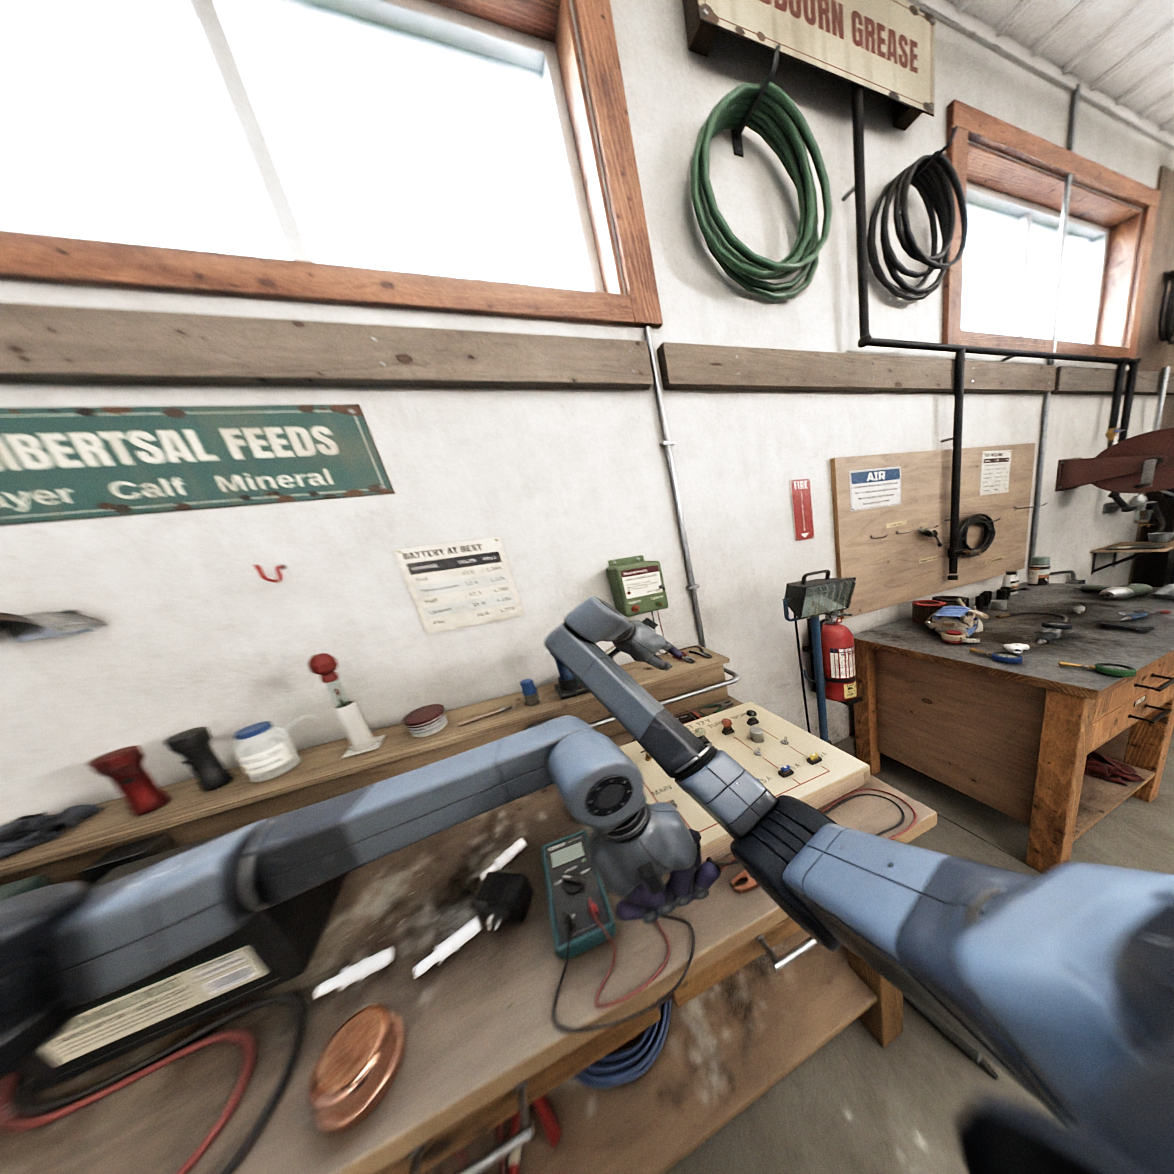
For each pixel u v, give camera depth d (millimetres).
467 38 764
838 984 721
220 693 732
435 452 792
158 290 603
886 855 216
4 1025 185
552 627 962
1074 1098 101
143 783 614
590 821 289
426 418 775
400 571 809
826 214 933
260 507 703
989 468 1505
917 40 964
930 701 1193
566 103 834
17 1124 343
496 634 912
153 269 587
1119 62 1257
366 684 825
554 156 902
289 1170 297
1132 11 1118
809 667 1354
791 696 1347
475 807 324
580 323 852
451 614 860
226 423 662
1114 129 1433
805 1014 685
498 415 824
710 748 407
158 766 718
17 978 193
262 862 257
